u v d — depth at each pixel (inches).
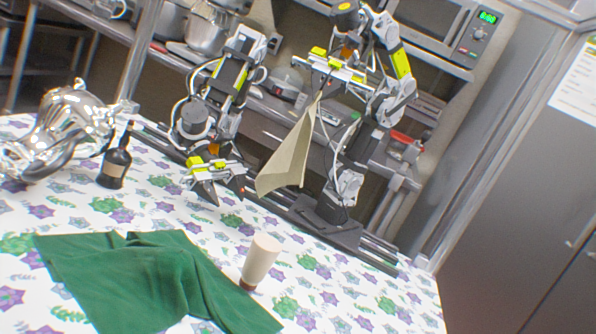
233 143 50.68
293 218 47.13
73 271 26.77
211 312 28.27
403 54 42.11
